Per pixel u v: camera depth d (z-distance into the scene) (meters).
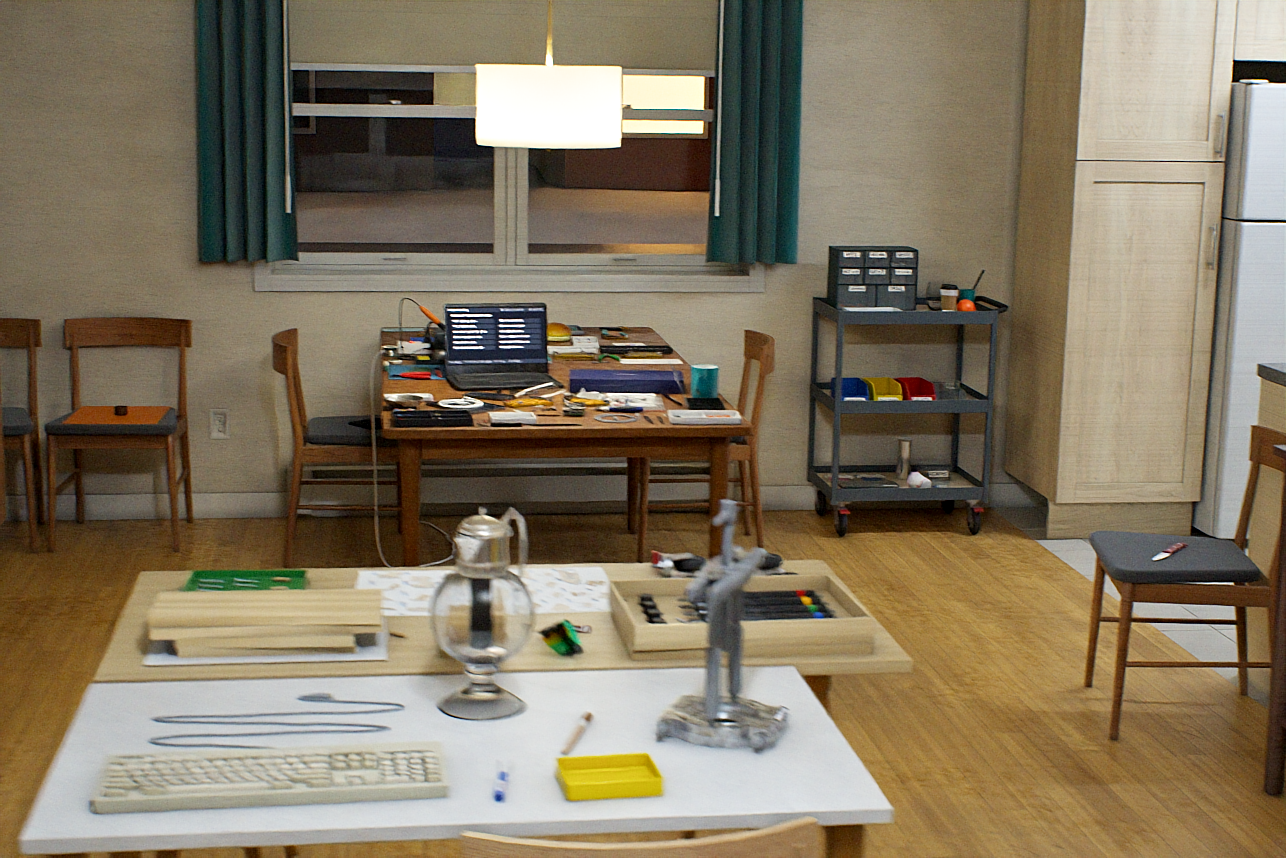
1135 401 6.995
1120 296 6.911
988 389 7.057
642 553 6.648
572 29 7.142
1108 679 5.477
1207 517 7.068
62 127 6.875
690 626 3.085
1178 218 6.884
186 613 3.069
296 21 7.003
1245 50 6.791
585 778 2.561
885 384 7.247
